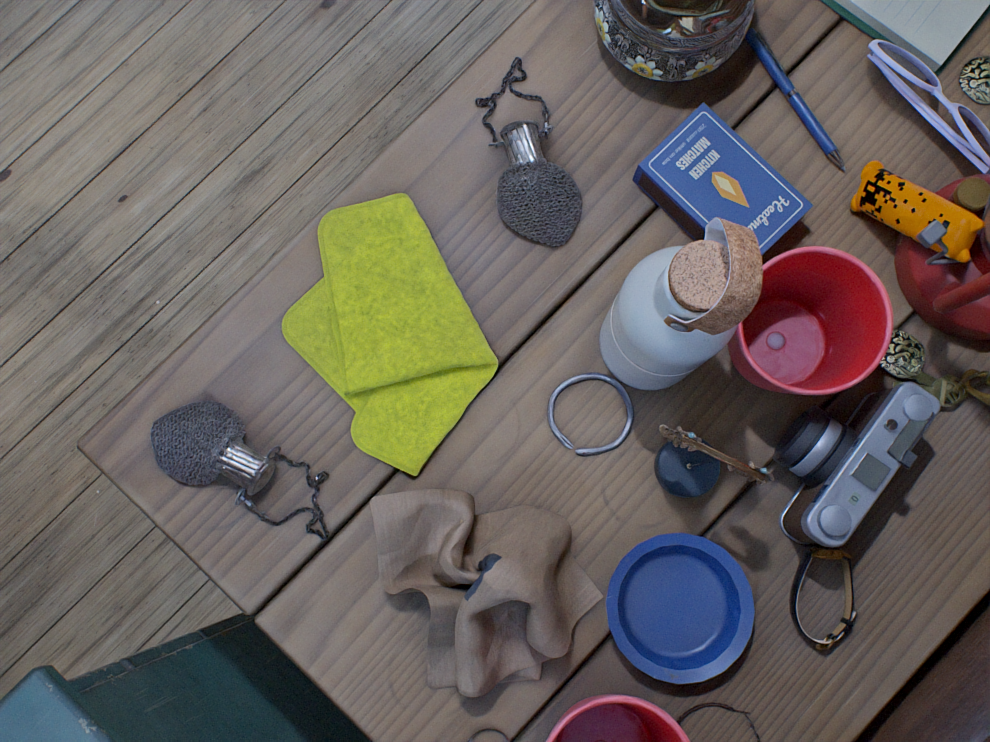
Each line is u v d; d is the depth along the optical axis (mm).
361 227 795
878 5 813
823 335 782
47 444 1631
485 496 771
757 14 826
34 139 1699
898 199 752
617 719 743
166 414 770
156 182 1691
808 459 726
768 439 779
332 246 794
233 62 1721
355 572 763
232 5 1734
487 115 809
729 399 783
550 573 716
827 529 691
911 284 774
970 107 817
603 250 798
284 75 1719
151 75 1716
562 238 794
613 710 744
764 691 754
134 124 1704
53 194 1687
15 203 1684
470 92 815
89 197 1687
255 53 1723
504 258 797
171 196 1688
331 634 757
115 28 1727
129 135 1702
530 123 793
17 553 1609
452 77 1721
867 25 822
